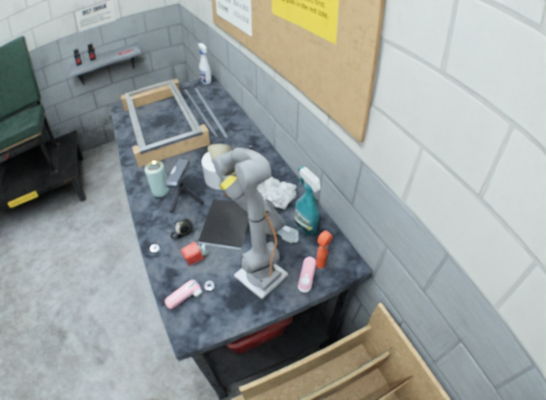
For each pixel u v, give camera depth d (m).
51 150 2.700
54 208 2.605
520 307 0.610
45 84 2.502
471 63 0.571
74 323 1.894
